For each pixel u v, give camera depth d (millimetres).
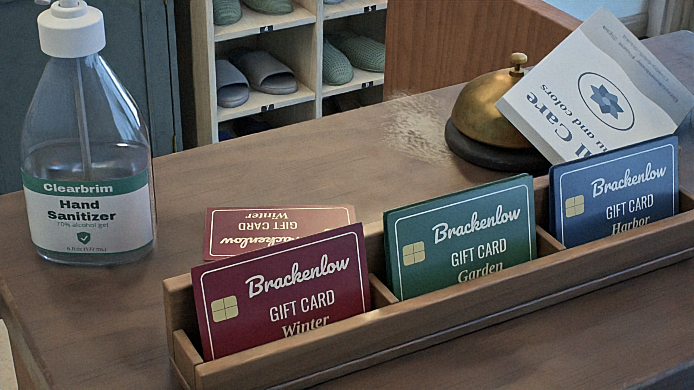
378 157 678
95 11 520
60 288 551
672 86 731
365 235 510
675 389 518
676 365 511
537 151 667
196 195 633
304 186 645
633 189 577
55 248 560
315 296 498
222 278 474
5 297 546
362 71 2884
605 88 684
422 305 501
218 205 624
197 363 461
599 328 534
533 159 662
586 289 555
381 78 2850
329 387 491
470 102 671
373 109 735
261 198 632
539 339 525
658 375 506
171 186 641
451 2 1095
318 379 490
